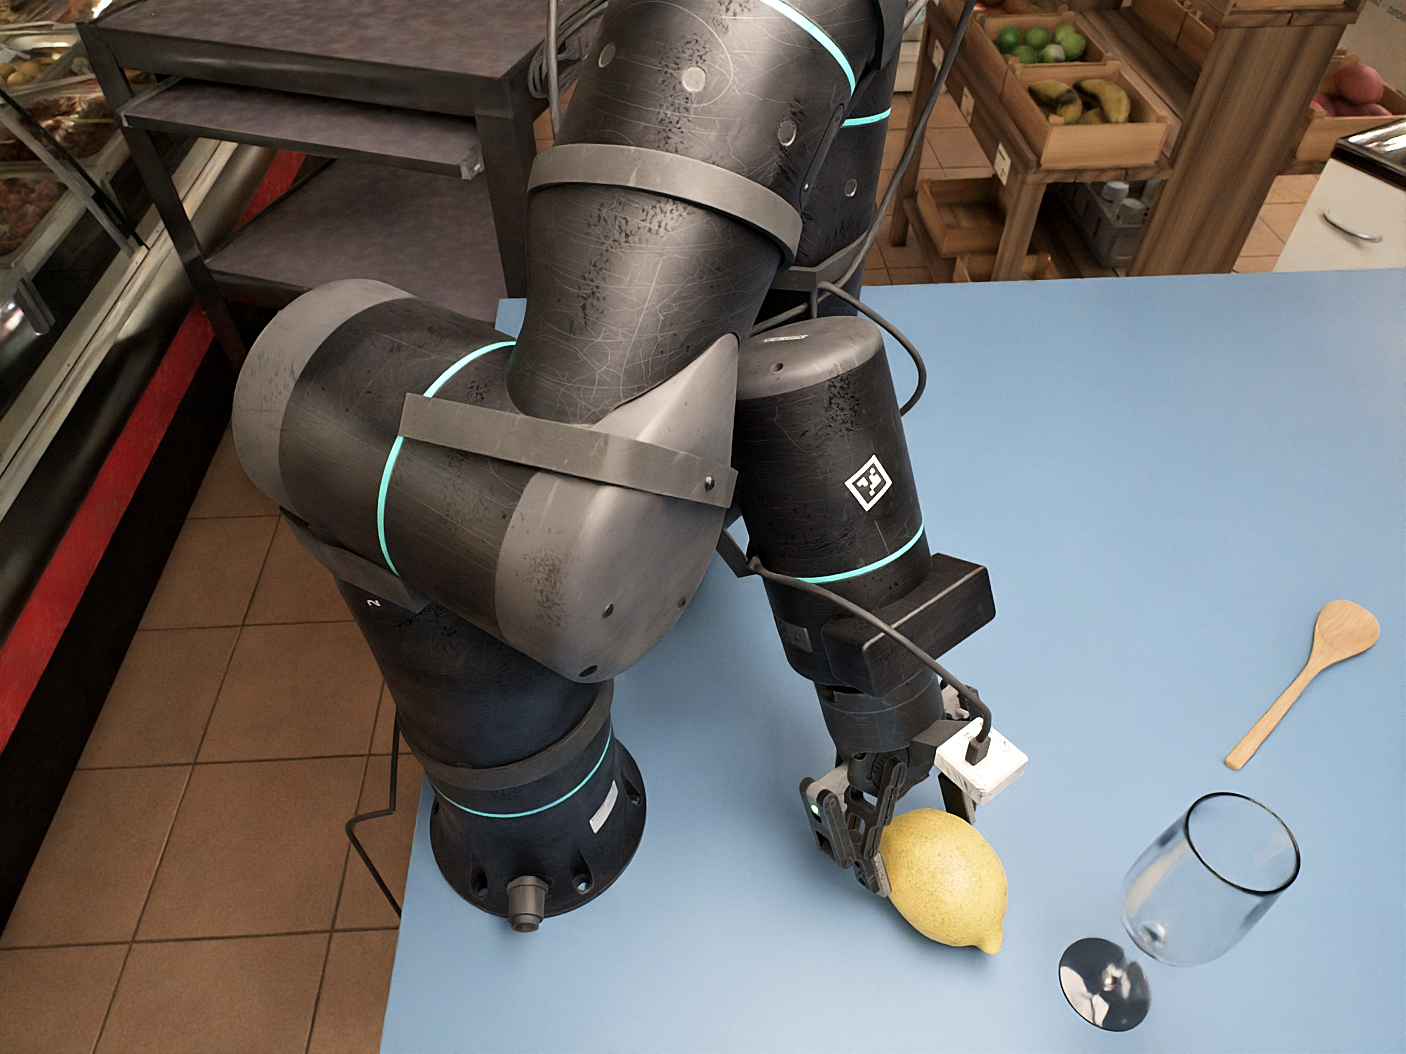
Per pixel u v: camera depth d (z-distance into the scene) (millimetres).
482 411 346
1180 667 781
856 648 484
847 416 463
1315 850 673
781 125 345
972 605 515
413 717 504
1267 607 824
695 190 335
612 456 329
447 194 1762
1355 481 931
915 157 2690
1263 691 765
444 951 629
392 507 365
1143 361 1067
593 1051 587
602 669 374
